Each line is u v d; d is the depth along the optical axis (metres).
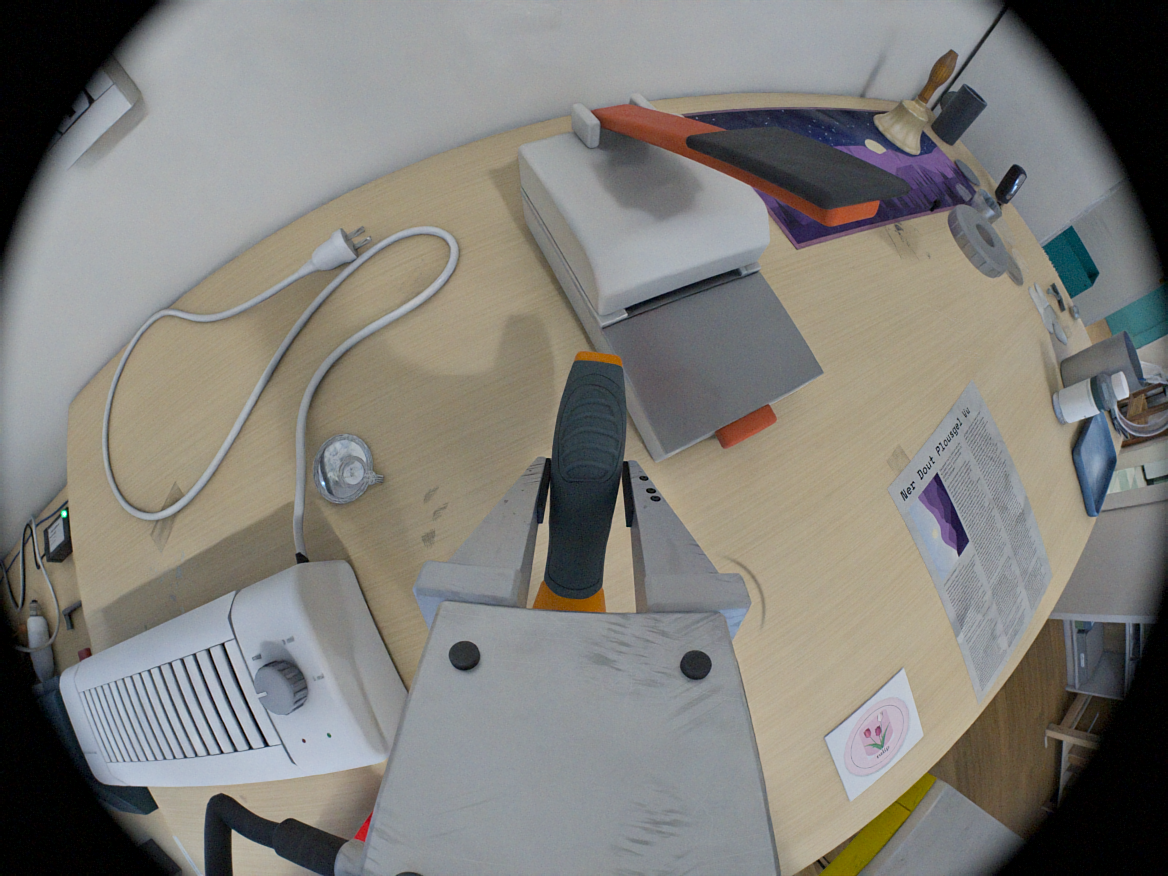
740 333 0.226
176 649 0.134
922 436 0.252
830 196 0.085
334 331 0.254
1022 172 0.288
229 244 0.262
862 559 0.229
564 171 0.197
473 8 0.186
